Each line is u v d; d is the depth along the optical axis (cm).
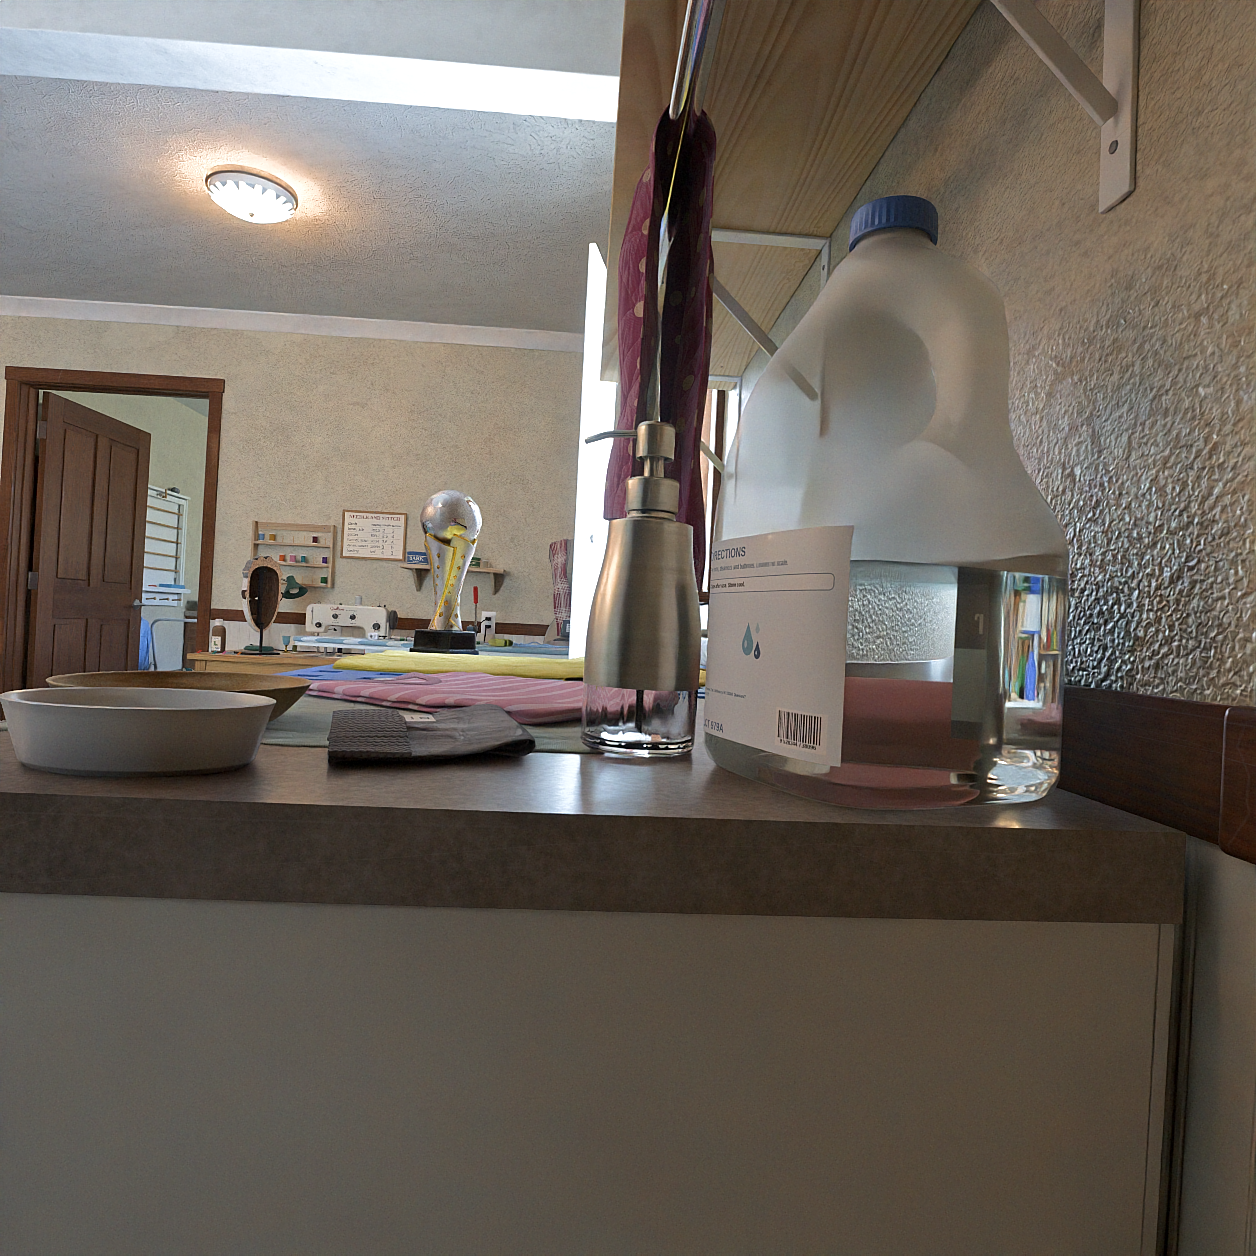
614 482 70.9
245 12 177.1
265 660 339.4
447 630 141.1
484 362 404.8
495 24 180.6
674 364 75.7
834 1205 32.0
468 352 404.3
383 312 386.4
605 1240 31.5
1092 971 32.8
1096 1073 32.8
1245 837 29.9
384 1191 30.9
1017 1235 32.5
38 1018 30.1
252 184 264.1
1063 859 32.3
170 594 573.5
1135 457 38.9
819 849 31.7
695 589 46.8
